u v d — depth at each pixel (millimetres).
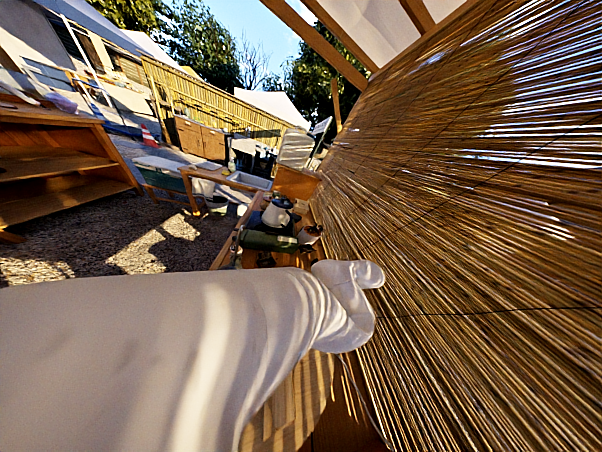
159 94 2433
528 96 238
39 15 3384
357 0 569
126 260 907
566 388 150
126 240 1015
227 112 2675
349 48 807
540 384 163
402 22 578
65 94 3379
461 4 449
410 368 274
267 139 3131
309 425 158
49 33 3585
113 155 1089
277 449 139
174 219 1342
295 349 61
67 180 1110
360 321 160
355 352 389
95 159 1073
